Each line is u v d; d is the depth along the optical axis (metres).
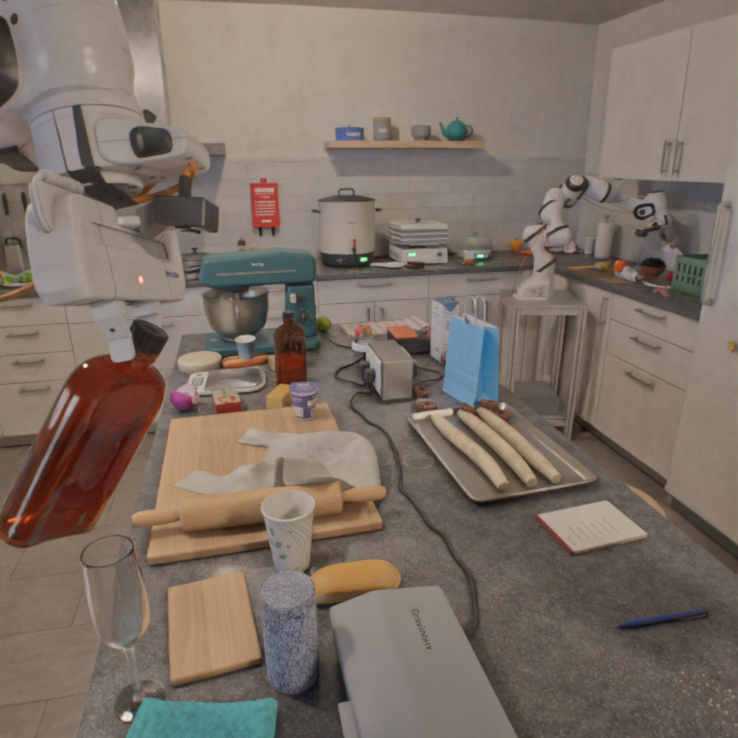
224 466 1.115
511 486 1.070
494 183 3.838
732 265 2.080
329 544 0.911
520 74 3.641
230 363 1.688
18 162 0.504
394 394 1.460
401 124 3.573
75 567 2.192
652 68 2.762
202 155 0.450
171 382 1.602
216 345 1.818
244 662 0.679
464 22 3.454
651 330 2.612
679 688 0.646
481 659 0.693
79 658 1.776
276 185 3.468
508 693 0.647
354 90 3.440
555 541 0.913
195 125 3.299
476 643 0.717
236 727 0.591
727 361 2.142
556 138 3.842
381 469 1.137
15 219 3.229
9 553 2.268
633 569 0.845
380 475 1.115
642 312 2.616
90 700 0.637
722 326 2.151
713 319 2.191
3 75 0.402
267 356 1.736
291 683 0.641
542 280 3.001
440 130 3.643
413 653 0.612
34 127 0.416
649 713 0.617
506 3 3.183
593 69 3.741
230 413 1.355
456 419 1.354
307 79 3.358
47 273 0.363
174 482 1.059
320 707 0.632
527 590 0.807
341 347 1.899
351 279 3.224
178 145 0.419
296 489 0.934
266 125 3.390
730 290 2.100
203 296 1.833
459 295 3.415
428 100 3.562
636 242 3.498
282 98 3.361
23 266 3.178
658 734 0.593
